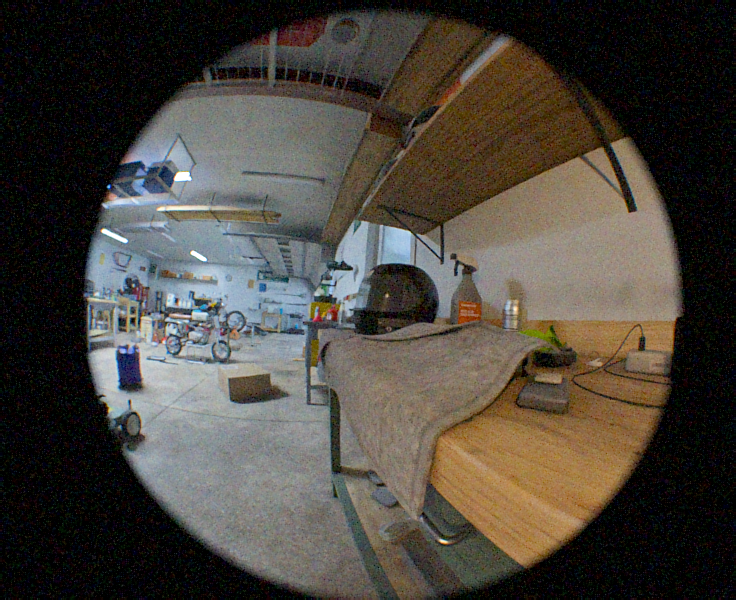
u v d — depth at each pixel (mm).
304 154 1966
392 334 411
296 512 609
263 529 451
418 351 342
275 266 6537
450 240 860
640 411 65
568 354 242
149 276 5693
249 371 1934
